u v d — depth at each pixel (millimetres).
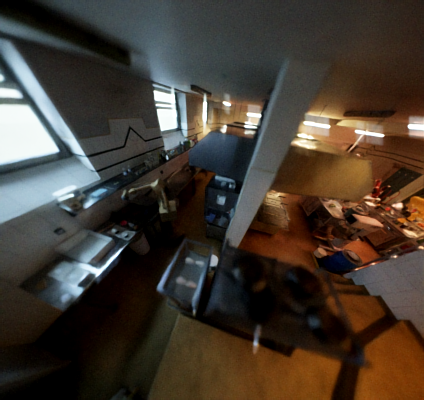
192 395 1170
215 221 2590
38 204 1280
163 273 2427
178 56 945
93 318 1815
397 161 5856
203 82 1806
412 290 1695
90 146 1593
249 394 1207
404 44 475
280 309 750
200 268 1405
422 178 4676
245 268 855
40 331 1553
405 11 349
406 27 400
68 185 1517
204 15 487
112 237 1848
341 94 1336
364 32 450
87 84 1401
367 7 357
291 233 3653
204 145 1625
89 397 1323
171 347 1400
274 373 1327
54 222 1435
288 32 516
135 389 1358
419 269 1684
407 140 5662
